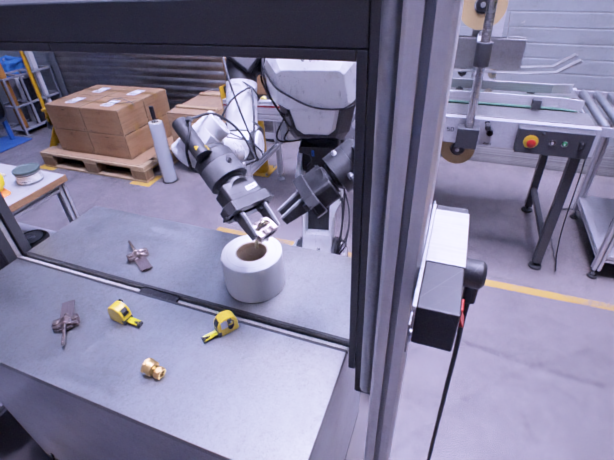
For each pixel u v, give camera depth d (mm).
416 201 363
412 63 299
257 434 714
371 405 574
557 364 1699
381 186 401
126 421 832
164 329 927
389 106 354
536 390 1604
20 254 1205
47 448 1307
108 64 4037
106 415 859
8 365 858
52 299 1025
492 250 2358
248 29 514
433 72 297
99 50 617
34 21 630
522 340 1812
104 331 929
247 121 1107
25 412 1131
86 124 3267
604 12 2505
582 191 2479
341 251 1377
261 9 493
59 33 626
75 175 3440
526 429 1475
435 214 484
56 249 1206
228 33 526
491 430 1479
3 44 683
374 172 399
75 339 912
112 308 921
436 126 319
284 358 847
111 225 1305
